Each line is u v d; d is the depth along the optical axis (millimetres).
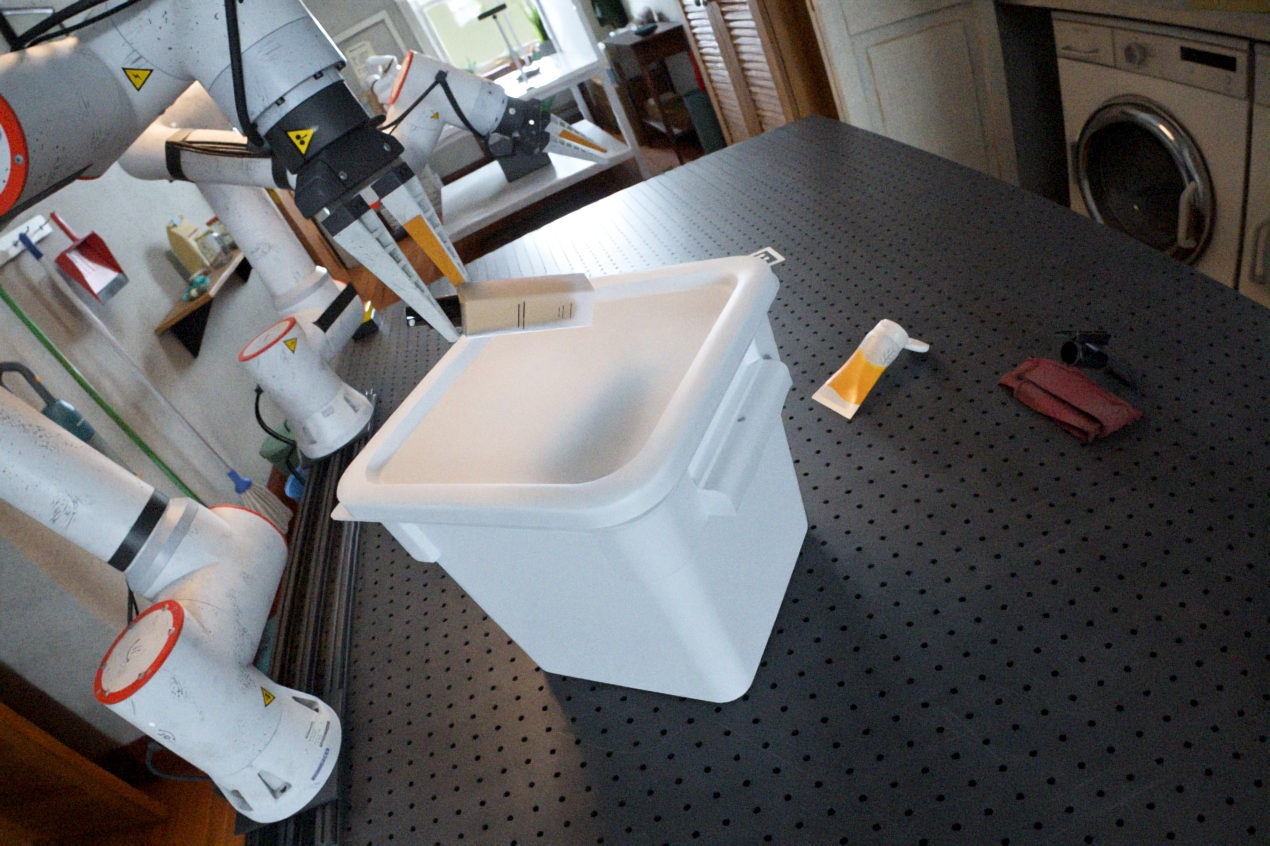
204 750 602
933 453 714
